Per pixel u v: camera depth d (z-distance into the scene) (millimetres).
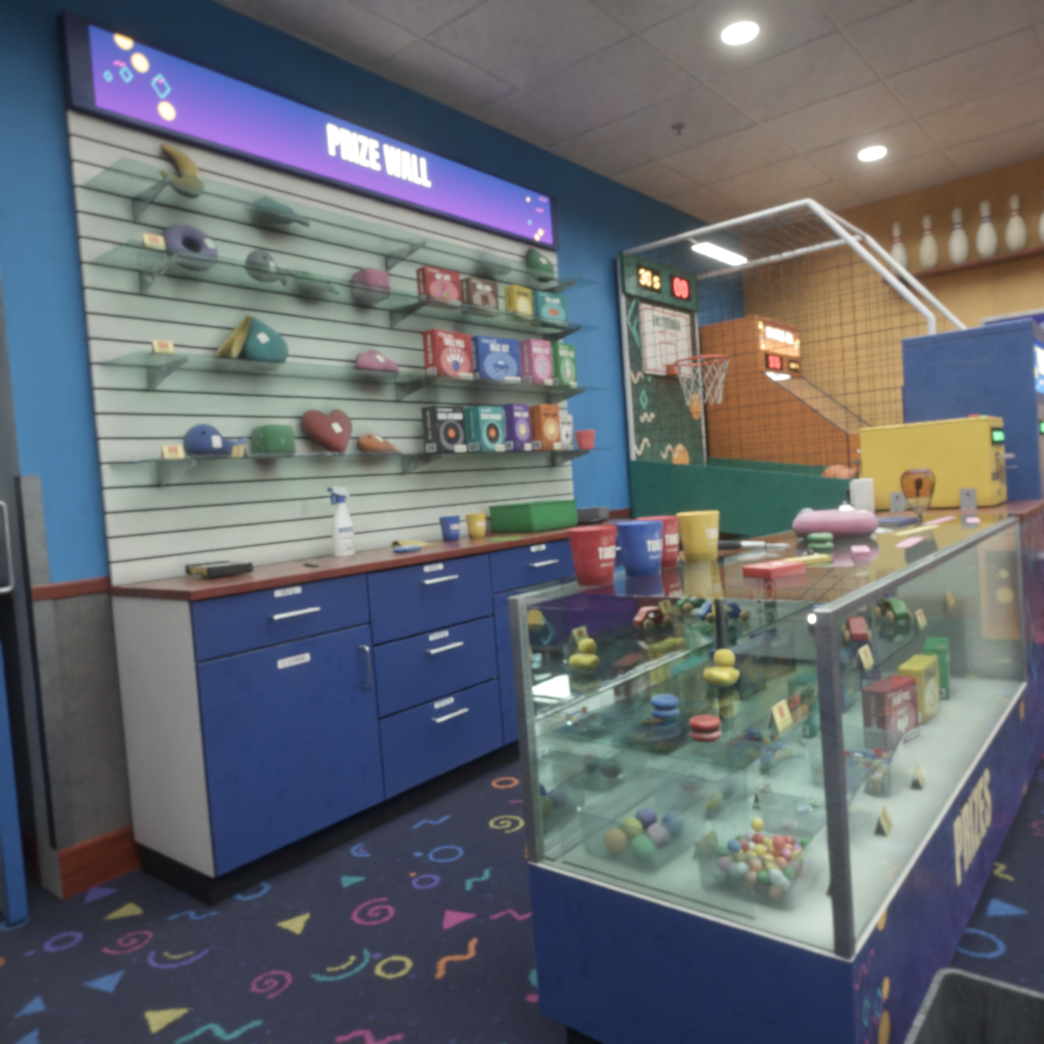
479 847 2519
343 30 3093
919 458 2901
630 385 4827
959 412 3209
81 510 2456
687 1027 1344
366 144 3275
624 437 4860
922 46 3538
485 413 3535
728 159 4666
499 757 3226
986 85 3963
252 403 2867
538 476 4124
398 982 1854
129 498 2522
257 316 2894
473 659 3042
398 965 1921
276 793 2371
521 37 3233
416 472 3491
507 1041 1630
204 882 2282
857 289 5727
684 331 5324
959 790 1727
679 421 5284
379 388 3324
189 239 2654
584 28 3202
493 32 3183
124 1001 1859
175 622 2251
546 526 3646
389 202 3420
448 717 2872
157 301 2612
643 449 4920
